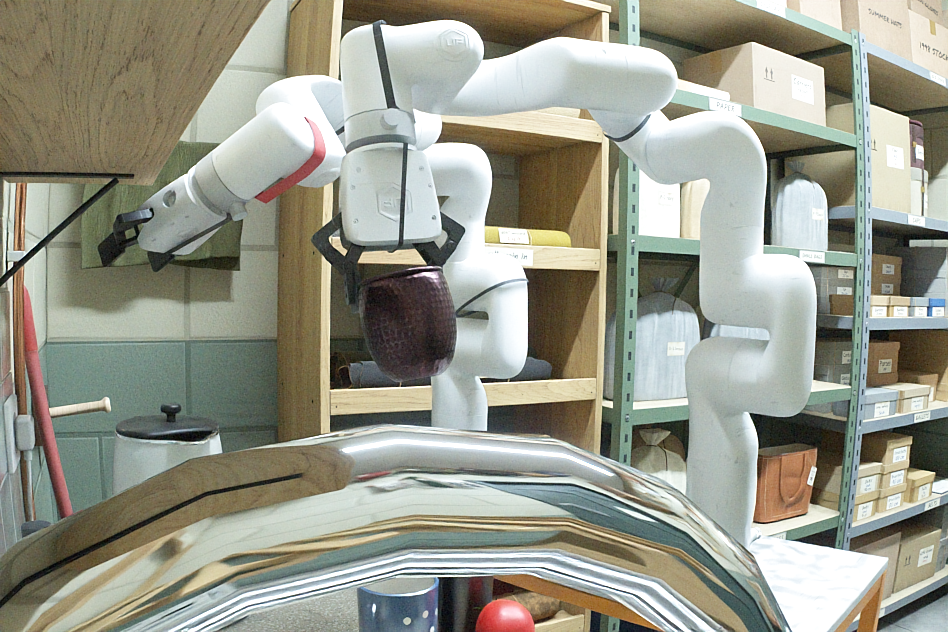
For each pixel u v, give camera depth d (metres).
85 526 0.088
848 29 2.354
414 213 0.798
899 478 2.568
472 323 1.291
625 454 1.875
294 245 1.749
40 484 1.309
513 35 2.075
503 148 2.060
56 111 0.489
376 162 0.788
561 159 2.019
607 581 0.123
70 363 1.667
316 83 0.954
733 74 2.178
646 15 2.246
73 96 0.450
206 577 0.089
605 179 1.871
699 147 0.923
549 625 1.876
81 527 0.088
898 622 2.652
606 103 0.905
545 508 0.113
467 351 1.268
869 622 0.997
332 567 0.098
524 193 2.186
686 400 2.029
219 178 0.853
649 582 0.126
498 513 0.109
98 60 0.374
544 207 2.095
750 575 0.138
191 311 1.806
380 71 0.785
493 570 0.114
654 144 1.001
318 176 0.922
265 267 1.889
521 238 1.816
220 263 1.787
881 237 3.094
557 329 2.045
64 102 0.464
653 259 2.460
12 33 0.311
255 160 0.840
